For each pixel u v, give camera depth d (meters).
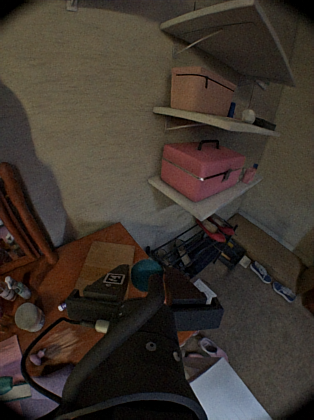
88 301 0.119
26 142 0.266
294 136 1.059
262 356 0.673
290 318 0.859
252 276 1.210
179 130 0.545
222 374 0.227
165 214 0.808
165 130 0.502
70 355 0.229
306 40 0.567
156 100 0.415
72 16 0.160
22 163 0.283
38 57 0.180
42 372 0.183
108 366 0.054
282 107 1.033
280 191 1.366
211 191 0.492
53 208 0.402
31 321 0.237
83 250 0.463
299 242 1.312
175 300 0.128
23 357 0.054
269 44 0.216
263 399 0.450
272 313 0.918
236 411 0.156
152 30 0.263
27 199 0.334
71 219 0.464
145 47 0.289
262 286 1.123
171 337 0.082
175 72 0.337
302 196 1.180
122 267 0.200
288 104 0.976
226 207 1.473
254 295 1.061
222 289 1.119
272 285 1.112
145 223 0.739
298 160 1.109
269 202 1.511
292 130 1.052
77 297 0.129
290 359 0.611
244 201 1.782
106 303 0.123
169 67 0.364
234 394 0.187
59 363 0.209
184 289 0.155
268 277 1.145
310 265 1.224
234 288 1.123
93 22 0.189
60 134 0.311
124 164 0.485
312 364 0.535
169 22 0.239
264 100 0.841
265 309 0.953
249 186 0.623
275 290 1.070
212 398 0.186
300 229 1.276
